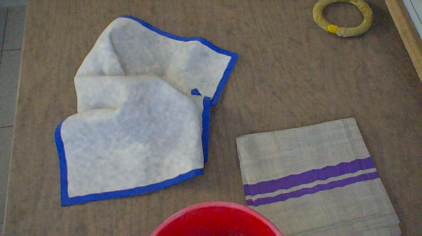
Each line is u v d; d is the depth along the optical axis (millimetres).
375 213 437
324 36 559
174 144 473
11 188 467
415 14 527
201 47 540
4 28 1680
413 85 518
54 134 498
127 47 543
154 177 464
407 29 515
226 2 593
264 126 496
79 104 500
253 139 478
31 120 509
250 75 532
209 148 484
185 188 462
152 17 583
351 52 545
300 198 447
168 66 537
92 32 573
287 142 477
